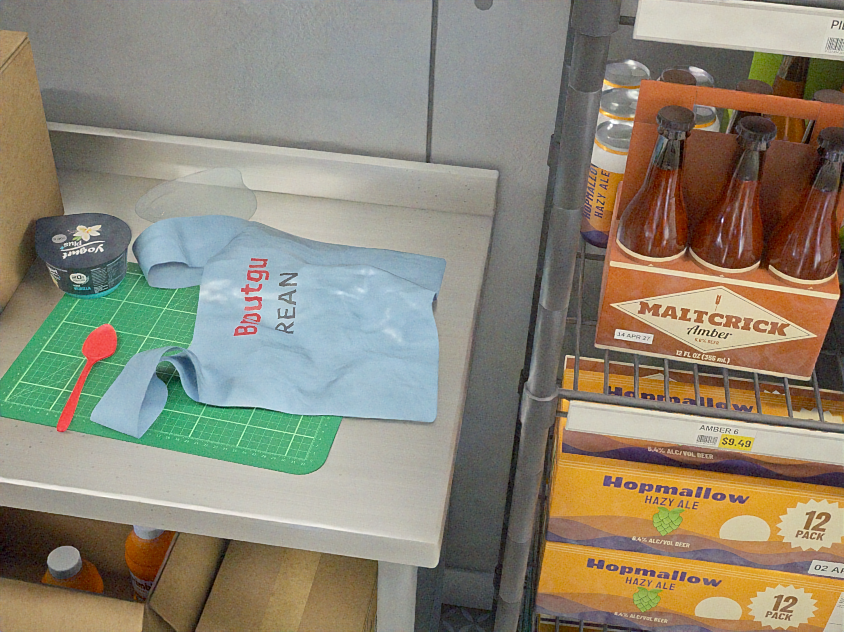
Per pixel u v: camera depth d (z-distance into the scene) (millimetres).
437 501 1051
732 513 1093
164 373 1169
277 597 1500
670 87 917
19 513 1661
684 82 939
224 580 1518
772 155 937
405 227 1391
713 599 1182
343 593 1510
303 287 1236
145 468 1069
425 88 1347
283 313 1232
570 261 874
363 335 1222
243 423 1117
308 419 1125
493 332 1578
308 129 1408
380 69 1339
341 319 1220
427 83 1342
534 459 1019
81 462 1072
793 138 1070
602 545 1150
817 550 1110
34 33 1377
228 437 1101
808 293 940
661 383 1155
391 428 1122
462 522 1852
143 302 1257
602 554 1164
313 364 1182
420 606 1699
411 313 1211
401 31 1303
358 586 1519
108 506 1048
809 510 1075
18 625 1442
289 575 1529
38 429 1103
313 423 1121
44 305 1250
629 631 1234
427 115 1370
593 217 1117
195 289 1278
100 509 1053
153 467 1070
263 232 1317
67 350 1190
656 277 961
